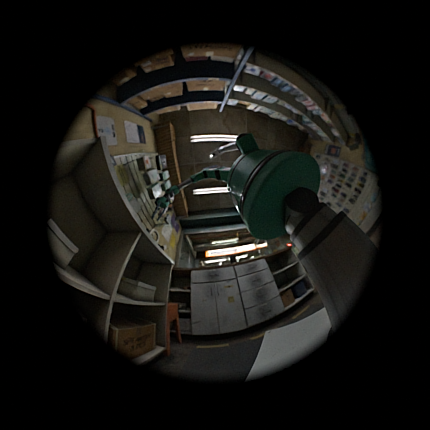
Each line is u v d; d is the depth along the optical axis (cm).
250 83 29.0
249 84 30.1
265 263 99.9
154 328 20.2
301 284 65.0
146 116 55.1
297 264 92.3
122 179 50.4
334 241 5.9
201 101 53.6
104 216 28.4
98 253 21.6
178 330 35.8
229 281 86.8
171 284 109.7
